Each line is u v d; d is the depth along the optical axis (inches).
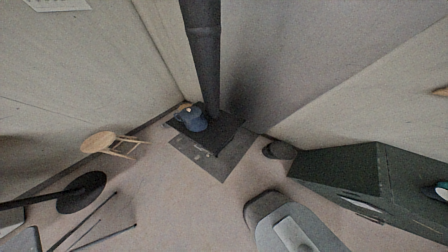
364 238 26.12
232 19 16.69
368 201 18.30
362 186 17.76
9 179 30.20
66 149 35.88
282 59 17.50
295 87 20.23
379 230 26.85
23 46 19.73
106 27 25.41
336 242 19.51
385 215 19.21
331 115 21.90
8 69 20.08
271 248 19.50
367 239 25.98
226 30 18.52
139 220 31.04
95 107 34.23
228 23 17.46
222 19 17.45
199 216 30.82
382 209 17.92
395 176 16.73
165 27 26.66
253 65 21.20
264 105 29.26
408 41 10.75
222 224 29.38
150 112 52.48
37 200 27.47
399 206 14.42
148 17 27.00
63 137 33.13
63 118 30.27
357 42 11.97
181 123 25.48
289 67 17.92
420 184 15.85
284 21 13.75
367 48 11.94
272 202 26.35
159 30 28.69
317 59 15.08
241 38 18.27
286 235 20.25
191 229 29.08
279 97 24.22
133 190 36.50
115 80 33.50
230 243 26.91
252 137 47.99
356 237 26.30
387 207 16.47
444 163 17.55
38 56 21.45
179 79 47.03
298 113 26.20
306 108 23.77
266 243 19.95
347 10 10.68
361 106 17.67
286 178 36.10
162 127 55.95
